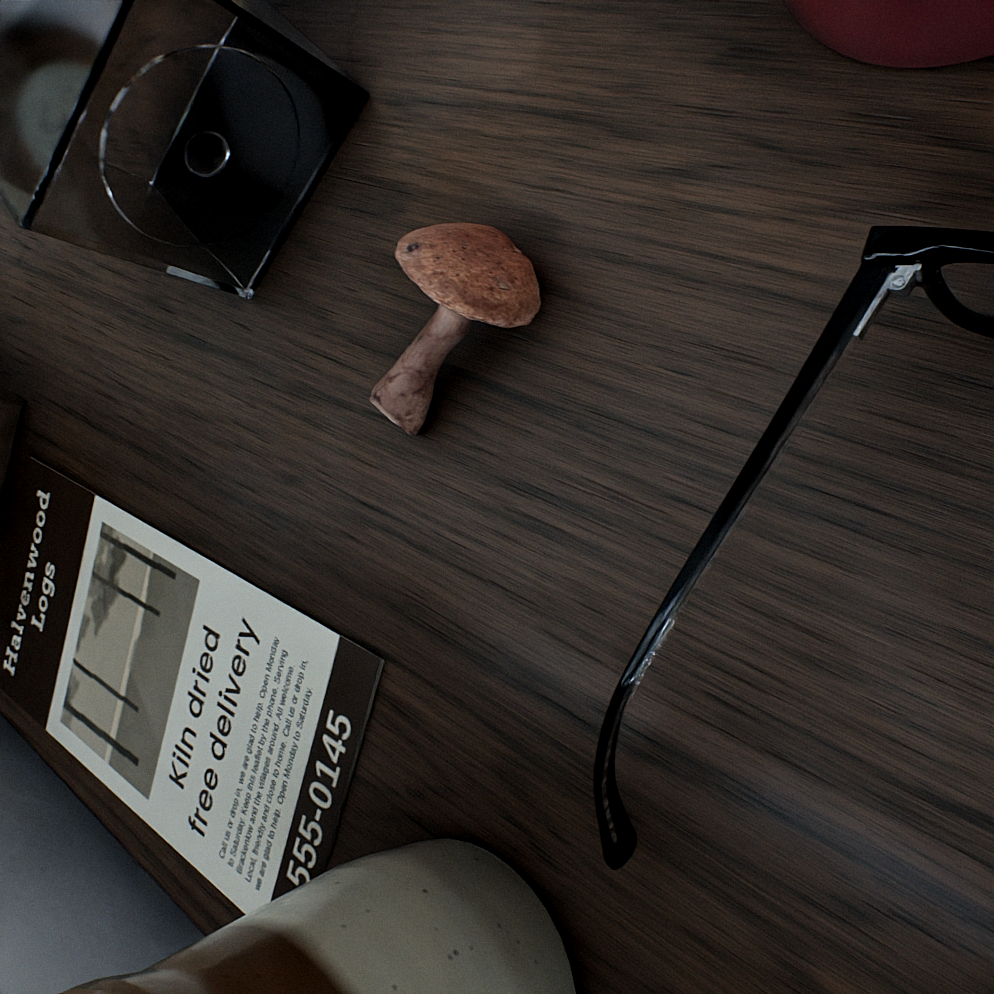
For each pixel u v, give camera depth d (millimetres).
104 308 330
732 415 188
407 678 237
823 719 175
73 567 331
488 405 225
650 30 204
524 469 218
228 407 285
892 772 167
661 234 200
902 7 149
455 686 227
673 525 195
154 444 308
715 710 187
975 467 161
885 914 166
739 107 190
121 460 319
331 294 260
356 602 249
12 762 369
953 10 148
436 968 169
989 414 160
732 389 188
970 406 162
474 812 222
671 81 200
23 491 354
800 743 177
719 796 186
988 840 157
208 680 283
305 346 266
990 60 163
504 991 176
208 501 289
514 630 218
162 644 298
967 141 165
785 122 185
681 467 194
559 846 207
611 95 209
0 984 264
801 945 175
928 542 165
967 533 161
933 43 159
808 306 180
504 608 220
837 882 172
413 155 244
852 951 169
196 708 286
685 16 199
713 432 190
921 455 167
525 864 213
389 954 166
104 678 317
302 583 262
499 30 229
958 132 165
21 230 369
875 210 173
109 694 315
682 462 194
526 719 214
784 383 182
